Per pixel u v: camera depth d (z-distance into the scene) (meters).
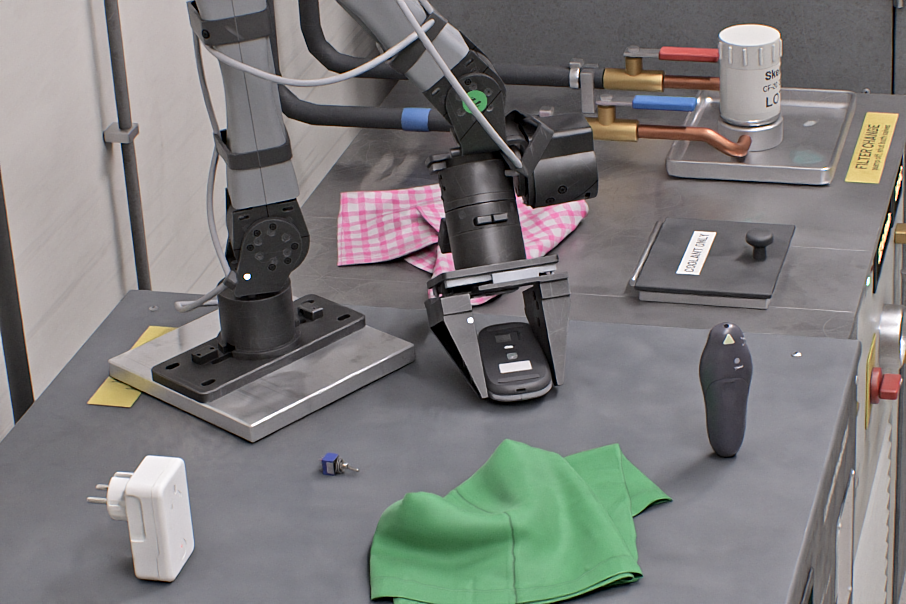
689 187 2.703
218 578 1.901
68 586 1.901
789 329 2.392
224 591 1.884
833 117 2.849
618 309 2.450
